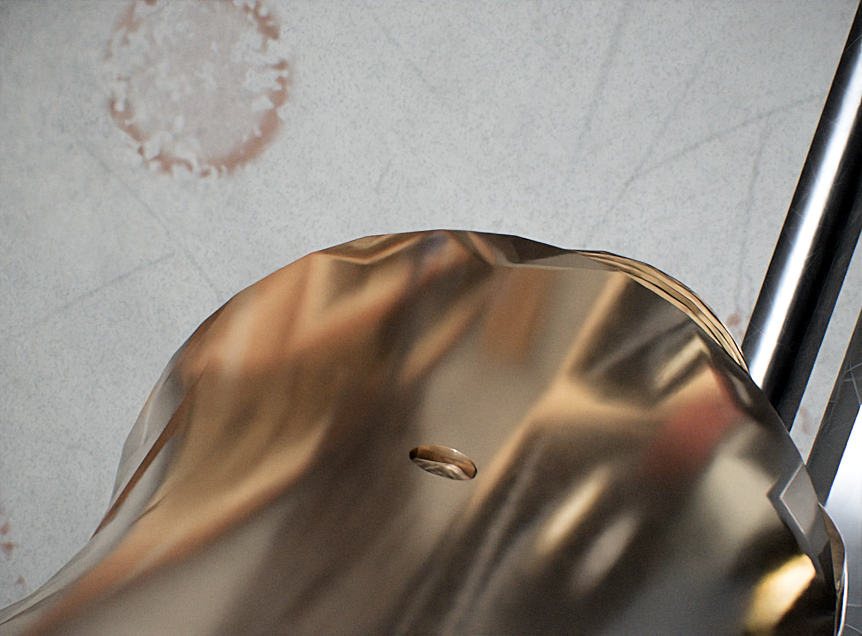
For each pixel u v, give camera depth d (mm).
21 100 1670
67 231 1647
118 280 1626
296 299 127
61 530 1641
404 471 105
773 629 121
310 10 1563
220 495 102
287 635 84
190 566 91
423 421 111
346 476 103
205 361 128
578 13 1474
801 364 557
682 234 1438
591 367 120
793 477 126
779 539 124
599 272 127
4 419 1667
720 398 124
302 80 1564
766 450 125
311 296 126
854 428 445
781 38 1412
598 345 121
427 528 100
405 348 118
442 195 1514
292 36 1569
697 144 1435
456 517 102
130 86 1627
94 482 1629
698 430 121
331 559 94
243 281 1579
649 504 114
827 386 1392
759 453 124
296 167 1564
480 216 1501
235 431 113
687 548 115
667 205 1443
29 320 1660
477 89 1505
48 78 1660
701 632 113
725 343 162
